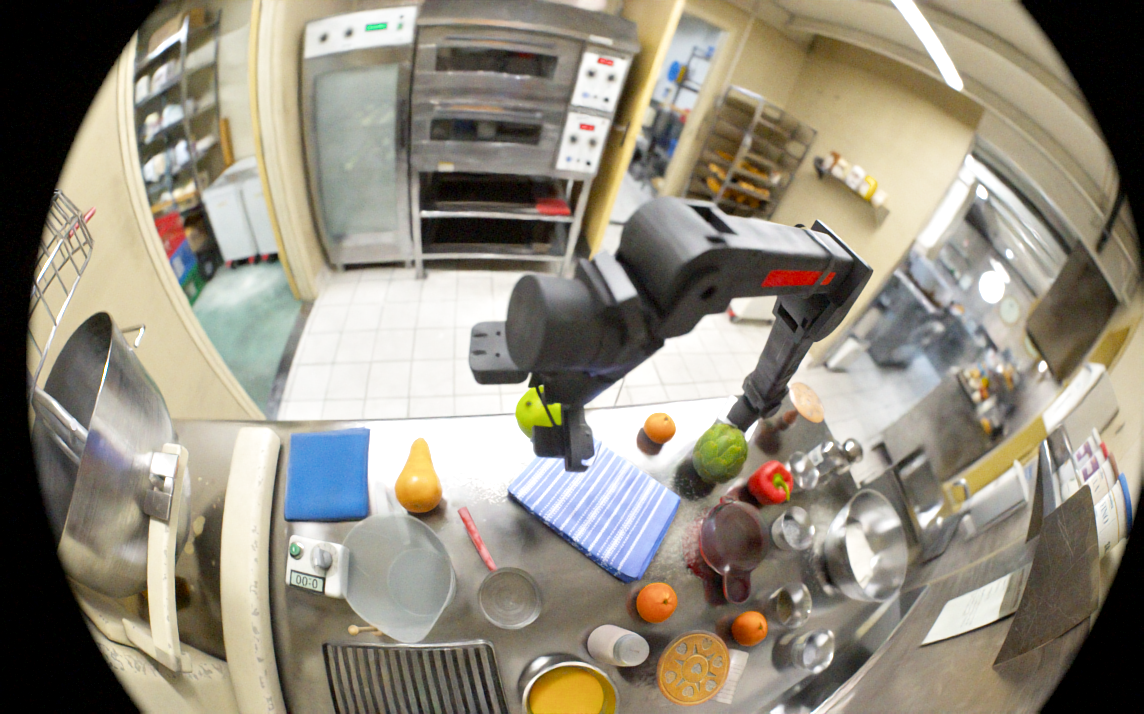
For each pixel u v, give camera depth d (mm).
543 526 471
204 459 328
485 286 2051
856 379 2565
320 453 426
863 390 2499
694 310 212
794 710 283
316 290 1635
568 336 202
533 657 349
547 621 386
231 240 1399
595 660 362
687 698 283
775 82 1967
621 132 1630
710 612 433
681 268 185
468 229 2100
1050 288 570
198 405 618
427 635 330
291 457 403
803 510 539
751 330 2497
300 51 733
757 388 555
